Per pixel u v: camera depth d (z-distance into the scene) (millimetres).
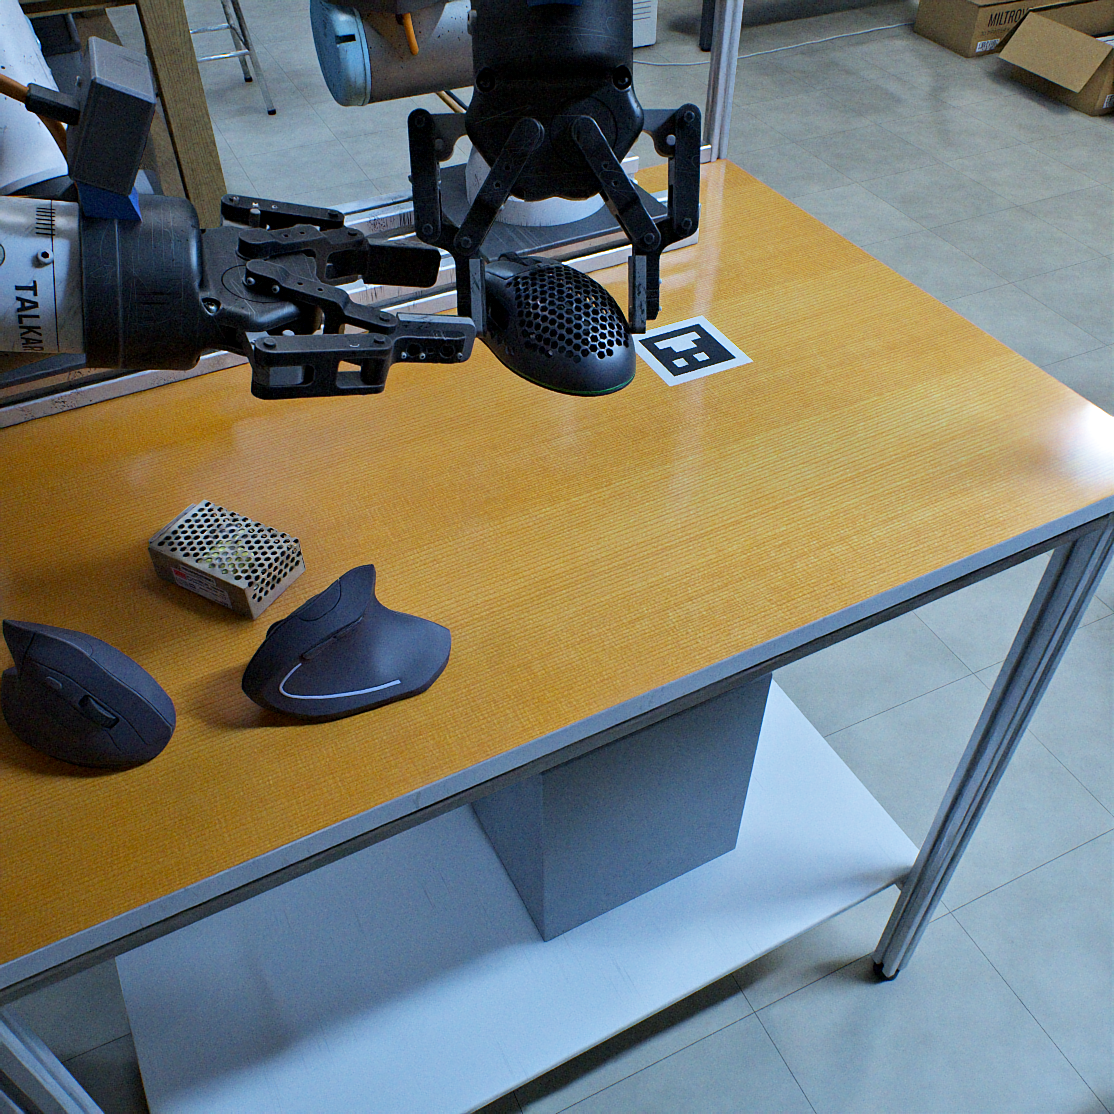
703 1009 1304
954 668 1693
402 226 962
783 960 1348
